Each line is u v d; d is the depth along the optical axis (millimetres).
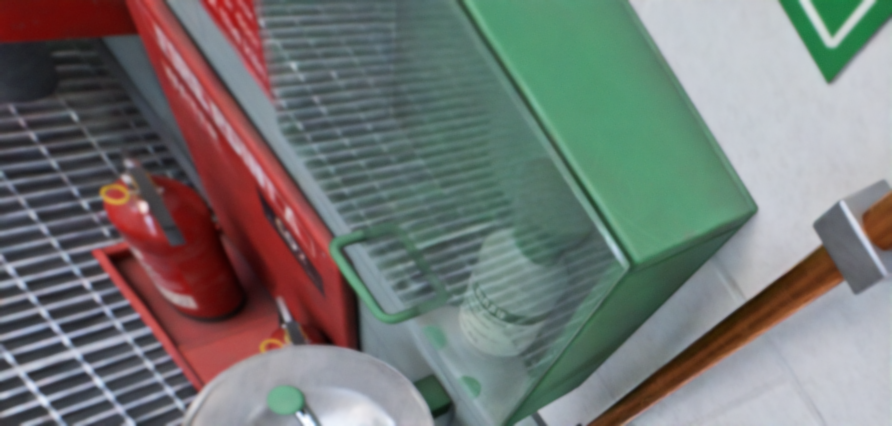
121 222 1060
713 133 301
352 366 860
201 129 1022
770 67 260
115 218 1057
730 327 314
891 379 305
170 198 1083
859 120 245
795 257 306
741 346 326
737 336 314
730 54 270
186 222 1108
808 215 287
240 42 718
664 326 421
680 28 281
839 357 322
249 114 869
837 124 253
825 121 256
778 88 263
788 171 282
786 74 257
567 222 340
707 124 300
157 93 1276
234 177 1046
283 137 813
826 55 237
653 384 401
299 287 1174
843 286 295
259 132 883
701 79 288
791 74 255
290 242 1007
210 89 849
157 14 837
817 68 246
